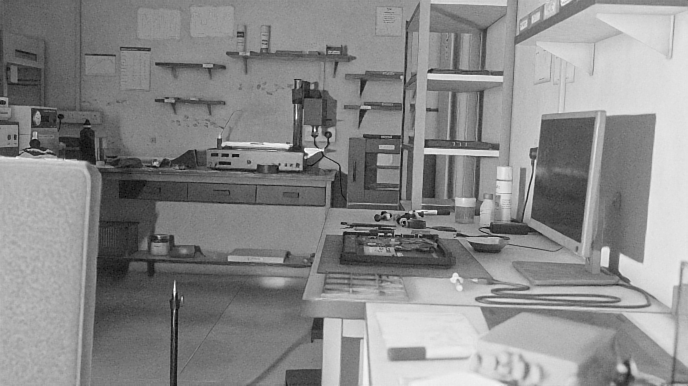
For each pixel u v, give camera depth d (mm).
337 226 2294
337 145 5281
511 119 2785
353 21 5206
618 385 899
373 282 1464
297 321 4156
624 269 1587
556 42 1847
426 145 2836
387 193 4863
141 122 5282
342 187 5306
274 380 3184
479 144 2834
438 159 5115
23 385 1010
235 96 5259
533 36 1755
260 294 4785
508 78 2771
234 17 5212
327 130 5239
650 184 1466
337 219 2467
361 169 4851
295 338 3824
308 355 3547
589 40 1792
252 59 5236
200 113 5272
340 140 5278
